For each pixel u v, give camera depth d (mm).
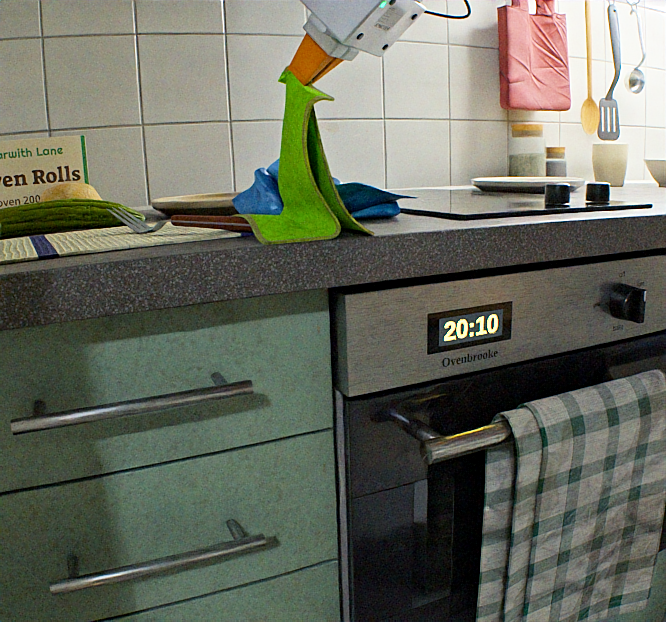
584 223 598
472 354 596
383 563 614
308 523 596
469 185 1255
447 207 697
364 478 579
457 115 1207
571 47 1282
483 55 1200
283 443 565
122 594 535
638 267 665
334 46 447
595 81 1329
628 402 604
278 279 484
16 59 883
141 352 495
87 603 524
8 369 456
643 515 645
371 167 1160
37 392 468
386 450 581
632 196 932
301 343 549
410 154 1186
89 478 503
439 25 1148
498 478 609
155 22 951
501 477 610
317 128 486
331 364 577
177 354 507
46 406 474
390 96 1142
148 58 961
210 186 1051
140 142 988
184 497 538
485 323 593
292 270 487
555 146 1322
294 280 490
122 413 455
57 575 507
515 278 596
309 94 464
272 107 1061
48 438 480
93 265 427
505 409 630
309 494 589
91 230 653
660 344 712
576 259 660
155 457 519
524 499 567
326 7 420
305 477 583
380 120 1146
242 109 1041
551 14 1163
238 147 1054
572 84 1305
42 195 813
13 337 452
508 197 846
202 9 975
